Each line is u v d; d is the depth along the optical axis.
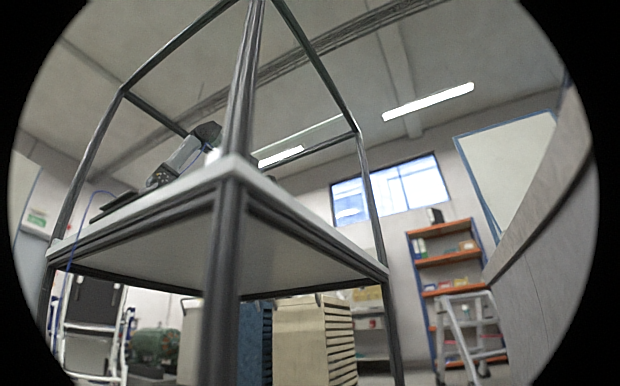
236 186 0.431
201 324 0.332
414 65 3.400
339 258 0.825
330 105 4.011
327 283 1.395
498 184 1.384
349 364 1.880
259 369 1.658
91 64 2.977
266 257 0.894
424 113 4.209
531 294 0.800
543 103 3.641
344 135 1.798
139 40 2.869
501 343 2.785
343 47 3.161
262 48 3.130
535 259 0.711
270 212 0.501
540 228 0.615
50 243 0.877
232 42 3.031
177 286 1.324
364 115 4.223
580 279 0.434
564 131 0.375
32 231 3.732
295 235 0.612
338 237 0.773
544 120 1.374
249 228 0.653
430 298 3.422
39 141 4.125
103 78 3.128
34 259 3.737
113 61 3.065
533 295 0.780
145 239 0.698
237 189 0.445
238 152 0.447
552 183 0.474
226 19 2.771
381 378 2.721
